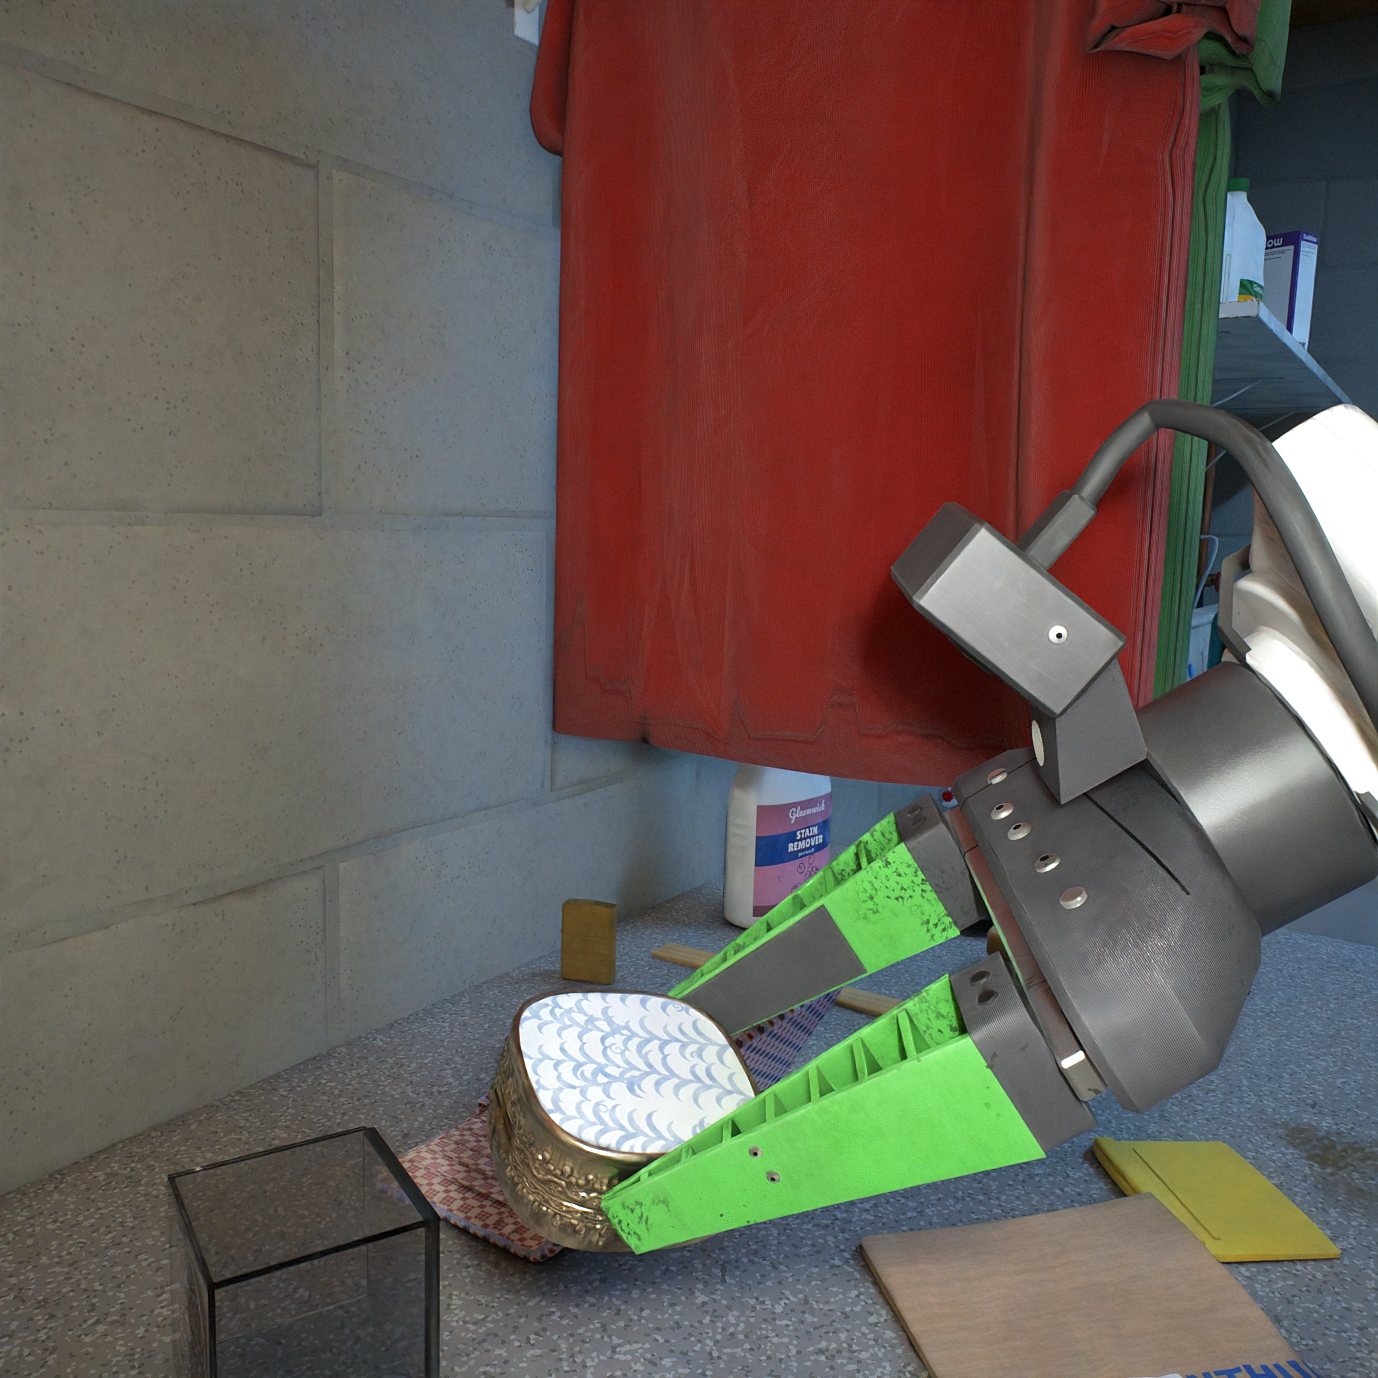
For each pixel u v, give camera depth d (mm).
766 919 347
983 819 305
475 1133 625
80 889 597
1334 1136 665
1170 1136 659
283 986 709
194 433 624
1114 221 492
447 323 766
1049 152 500
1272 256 2090
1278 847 254
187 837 645
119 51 572
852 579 571
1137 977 224
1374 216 2679
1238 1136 661
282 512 677
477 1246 542
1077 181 498
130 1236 541
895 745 576
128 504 599
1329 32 2692
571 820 928
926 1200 590
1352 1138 663
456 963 834
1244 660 272
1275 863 255
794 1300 511
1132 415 267
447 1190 573
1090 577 504
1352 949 967
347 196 691
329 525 708
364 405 717
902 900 331
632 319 628
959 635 254
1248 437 225
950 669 566
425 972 809
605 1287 516
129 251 585
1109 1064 224
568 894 934
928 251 538
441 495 777
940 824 326
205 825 653
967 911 331
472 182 773
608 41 616
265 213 647
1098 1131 662
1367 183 2681
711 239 591
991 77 524
